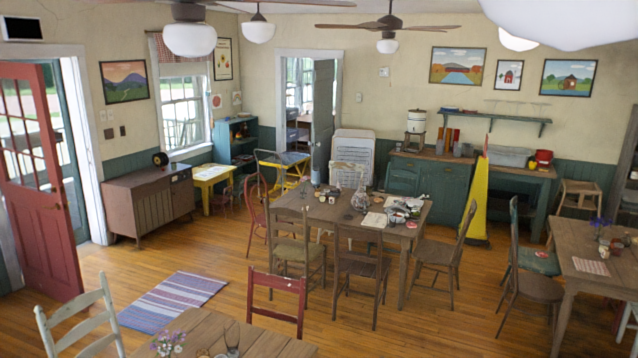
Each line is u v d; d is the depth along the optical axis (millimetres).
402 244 3353
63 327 3248
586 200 4862
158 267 4147
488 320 3480
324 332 3277
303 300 2388
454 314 3546
